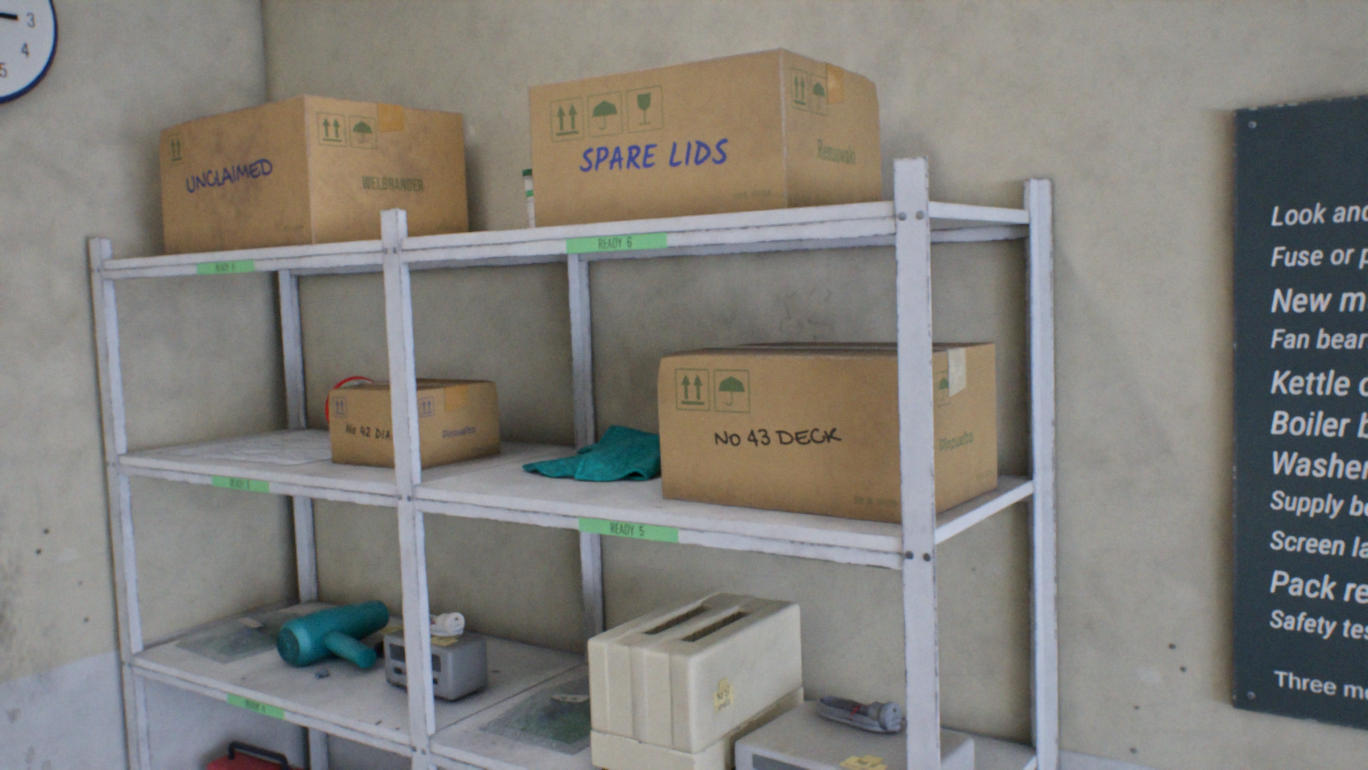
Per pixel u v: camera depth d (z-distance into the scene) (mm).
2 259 1895
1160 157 1358
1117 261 1396
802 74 1290
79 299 2000
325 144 1684
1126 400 1405
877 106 1479
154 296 2114
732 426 1340
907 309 1129
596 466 1576
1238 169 1296
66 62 1976
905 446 1143
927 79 1514
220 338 2226
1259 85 1292
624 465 1588
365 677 1866
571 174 1409
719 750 1410
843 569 1649
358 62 2141
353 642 1904
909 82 1528
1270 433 1300
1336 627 1279
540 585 1991
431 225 1840
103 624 2044
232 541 2254
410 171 1805
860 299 1597
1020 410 1481
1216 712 1376
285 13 2248
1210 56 1318
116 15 2047
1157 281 1372
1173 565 1390
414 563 1574
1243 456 1319
